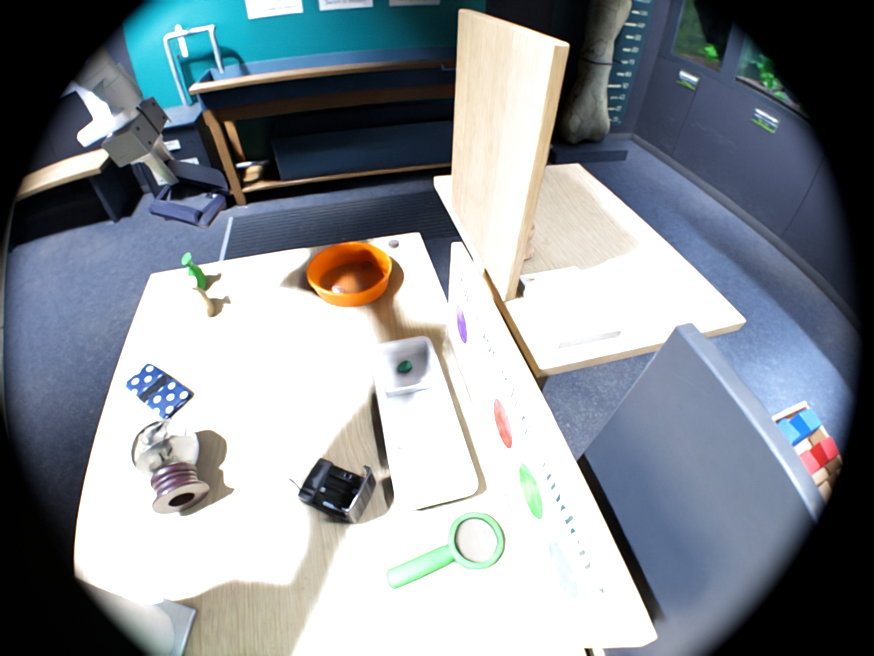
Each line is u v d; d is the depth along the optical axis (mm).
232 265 928
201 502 541
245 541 507
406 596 467
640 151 3233
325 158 2456
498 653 421
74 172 2111
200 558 487
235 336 769
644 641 254
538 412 396
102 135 454
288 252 962
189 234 2307
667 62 2755
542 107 396
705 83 2477
